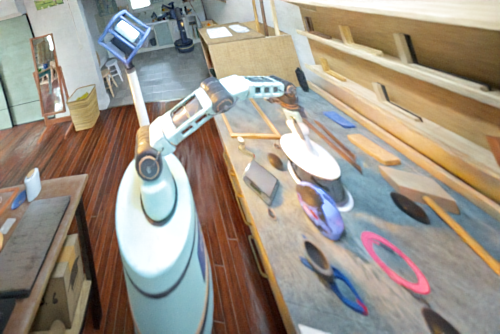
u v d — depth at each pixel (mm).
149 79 3424
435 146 868
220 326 1140
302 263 707
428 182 814
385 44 859
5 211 1239
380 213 789
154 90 3041
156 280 601
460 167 829
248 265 1269
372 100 918
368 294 657
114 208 1680
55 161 2321
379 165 867
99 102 2969
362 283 671
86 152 2281
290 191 863
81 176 1253
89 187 1901
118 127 2486
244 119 1208
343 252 719
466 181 833
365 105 1068
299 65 1405
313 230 764
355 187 855
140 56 4681
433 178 869
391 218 777
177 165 831
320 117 1147
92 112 2668
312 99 1272
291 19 1371
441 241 732
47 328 1140
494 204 767
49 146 2586
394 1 700
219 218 1456
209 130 2089
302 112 813
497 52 634
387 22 826
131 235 681
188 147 1965
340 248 727
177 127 712
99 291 1343
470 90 648
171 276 606
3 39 3166
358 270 690
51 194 1220
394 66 792
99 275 1397
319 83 1322
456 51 697
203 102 704
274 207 826
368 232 749
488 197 800
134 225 700
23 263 959
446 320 606
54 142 2623
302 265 705
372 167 911
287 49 1405
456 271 685
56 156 2385
